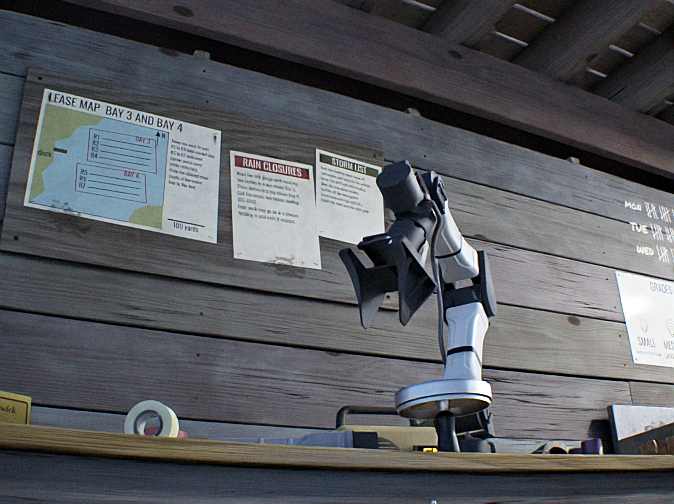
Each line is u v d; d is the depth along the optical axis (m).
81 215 1.600
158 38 2.204
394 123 2.176
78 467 0.704
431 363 1.896
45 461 0.691
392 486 0.855
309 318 1.782
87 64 1.774
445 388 0.963
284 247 1.812
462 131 2.301
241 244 1.760
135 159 1.718
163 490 0.734
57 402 1.434
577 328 2.195
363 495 0.833
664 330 2.387
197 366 1.604
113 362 1.520
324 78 2.453
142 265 1.623
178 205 1.723
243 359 1.661
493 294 1.424
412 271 1.147
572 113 2.564
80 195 1.618
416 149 2.175
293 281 1.787
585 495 0.982
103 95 1.745
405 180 1.167
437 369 1.895
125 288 1.597
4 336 1.435
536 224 2.290
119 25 2.156
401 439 1.408
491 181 2.271
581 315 2.228
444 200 1.271
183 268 1.666
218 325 1.666
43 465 0.689
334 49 2.134
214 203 1.770
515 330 2.073
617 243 2.448
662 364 2.316
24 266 1.510
